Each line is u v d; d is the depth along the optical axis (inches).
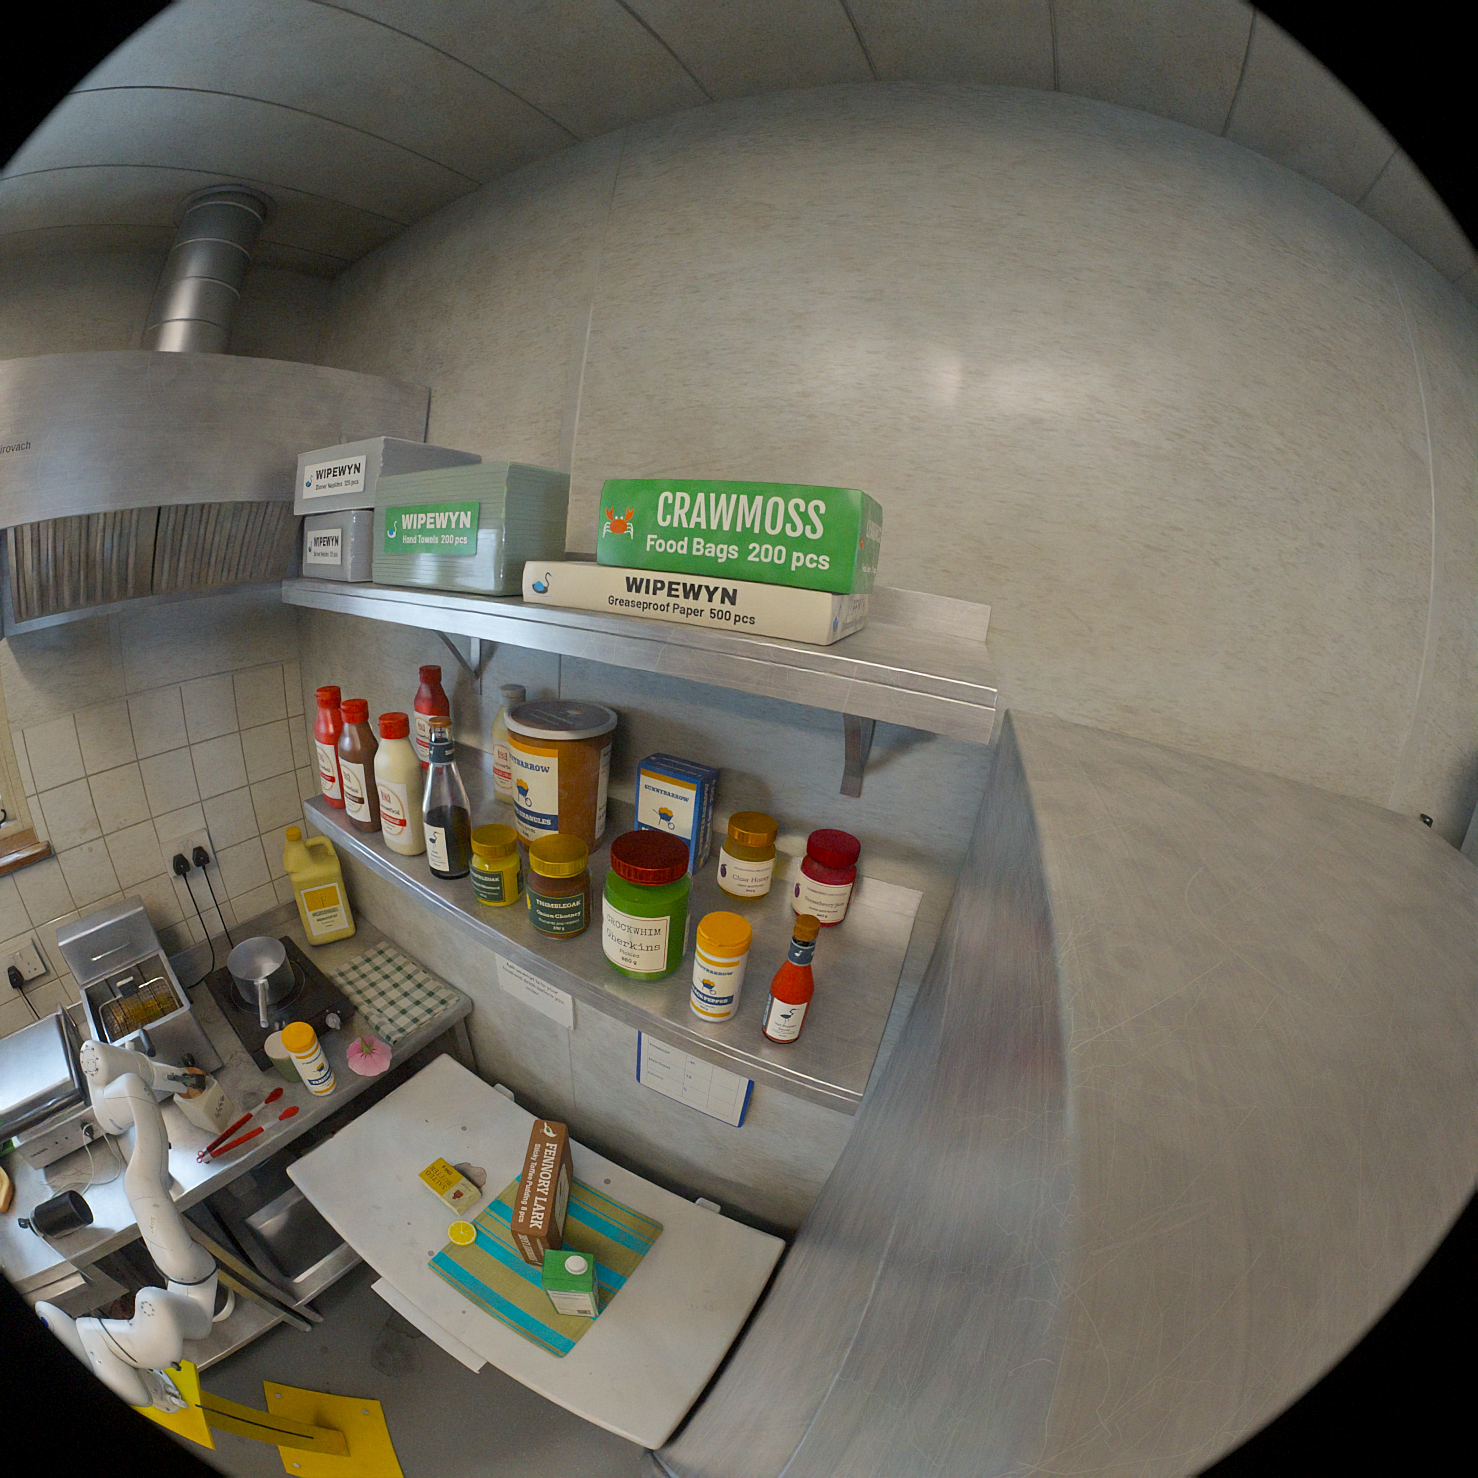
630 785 31.54
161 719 34.93
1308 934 5.14
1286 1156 1.97
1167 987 4.78
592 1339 19.31
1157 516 16.97
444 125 18.34
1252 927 5.65
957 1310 2.90
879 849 25.76
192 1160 19.56
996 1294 2.53
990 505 20.18
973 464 20.06
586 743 26.07
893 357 20.23
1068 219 14.44
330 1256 30.45
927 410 20.28
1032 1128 4.02
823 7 9.74
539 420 28.88
